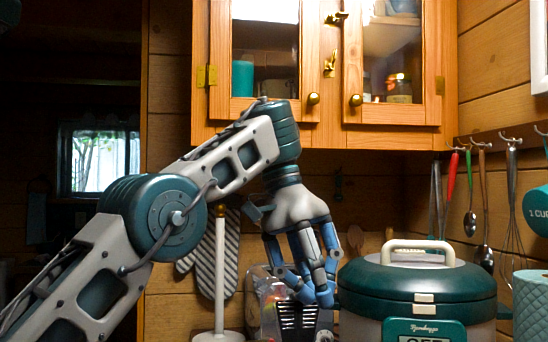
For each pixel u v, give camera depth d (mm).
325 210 661
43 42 2240
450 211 1105
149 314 1227
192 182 491
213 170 537
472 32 1024
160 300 1233
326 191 1320
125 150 3299
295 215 633
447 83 1071
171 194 469
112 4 1655
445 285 688
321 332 1007
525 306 582
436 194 1089
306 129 1007
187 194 484
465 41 1051
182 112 1260
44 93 3092
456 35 1080
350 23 1011
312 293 662
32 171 3099
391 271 727
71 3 1632
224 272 1226
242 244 1274
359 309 734
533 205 753
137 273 449
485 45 976
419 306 678
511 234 887
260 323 984
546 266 797
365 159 1342
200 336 1137
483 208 926
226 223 1239
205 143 585
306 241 623
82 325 411
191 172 505
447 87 1071
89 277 416
